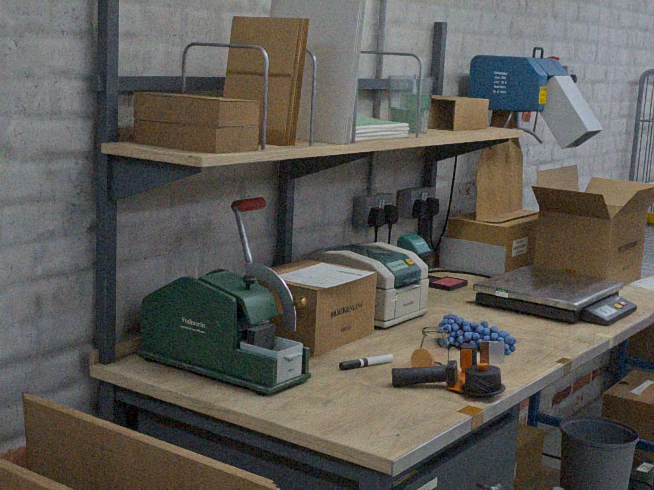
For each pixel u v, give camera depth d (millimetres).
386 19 2838
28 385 1980
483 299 2723
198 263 2344
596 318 2599
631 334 2627
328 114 2225
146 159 1955
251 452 1923
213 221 2357
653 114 4538
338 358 2208
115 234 2051
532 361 2259
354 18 2190
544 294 2639
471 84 3145
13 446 1979
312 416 1852
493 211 3228
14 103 1861
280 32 2099
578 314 2600
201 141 1909
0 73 1824
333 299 2250
